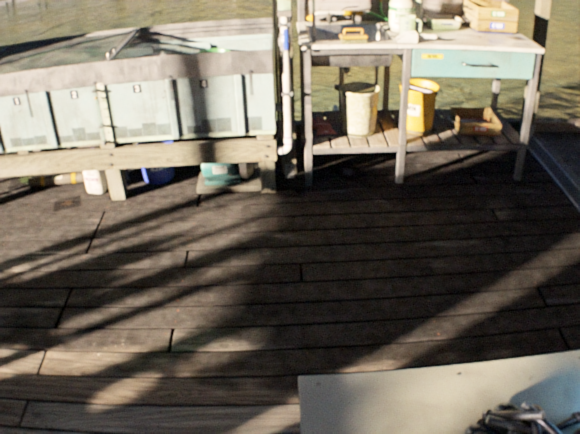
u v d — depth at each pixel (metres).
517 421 0.915
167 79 2.935
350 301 2.545
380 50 2.979
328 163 3.692
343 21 3.416
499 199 3.258
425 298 2.540
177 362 2.248
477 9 3.129
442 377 1.063
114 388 2.122
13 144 3.113
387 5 3.391
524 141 3.299
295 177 3.543
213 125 3.111
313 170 3.615
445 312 2.453
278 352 2.289
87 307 2.549
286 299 2.571
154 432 1.943
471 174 3.543
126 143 4.060
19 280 2.715
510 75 3.045
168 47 3.455
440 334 2.337
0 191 3.544
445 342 2.295
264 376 2.189
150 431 1.947
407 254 2.830
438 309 2.472
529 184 3.405
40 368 2.218
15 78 2.872
